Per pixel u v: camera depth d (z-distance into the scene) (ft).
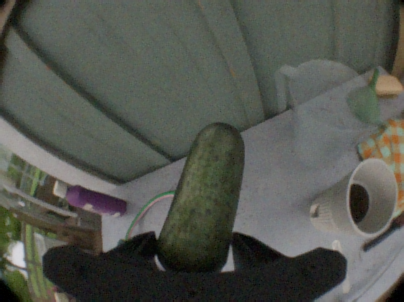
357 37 0.621
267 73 0.946
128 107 0.948
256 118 1.228
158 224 1.169
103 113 0.865
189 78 0.887
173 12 0.548
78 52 0.541
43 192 3.381
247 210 0.939
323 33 0.669
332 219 0.388
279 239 0.746
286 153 1.000
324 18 0.565
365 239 0.410
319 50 0.795
